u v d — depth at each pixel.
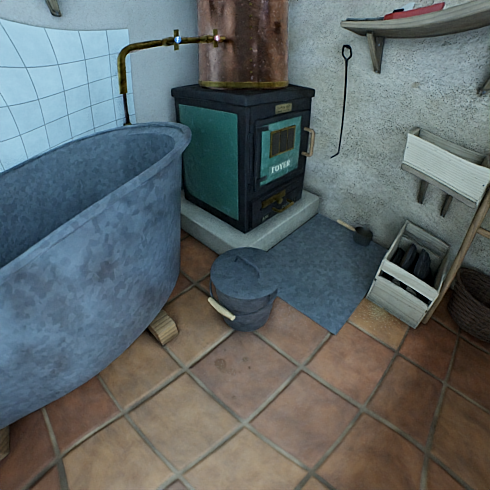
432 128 0.770
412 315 0.832
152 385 0.731
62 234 0.393
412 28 0.534
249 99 0.764
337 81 0.973
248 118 0.817
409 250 0.980
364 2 0.691
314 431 0.614
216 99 0.836
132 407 0.671
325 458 0.546
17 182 0.702
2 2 0.537
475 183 0.570
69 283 0.461
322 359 0.797
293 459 0.556
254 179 0.971
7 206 0.703
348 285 1.024
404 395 0.652
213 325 0.906
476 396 0.609
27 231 0.800
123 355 0.803
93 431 0.586
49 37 0.606
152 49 0.880
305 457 0.552
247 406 0.690
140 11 0.741
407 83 0.740
